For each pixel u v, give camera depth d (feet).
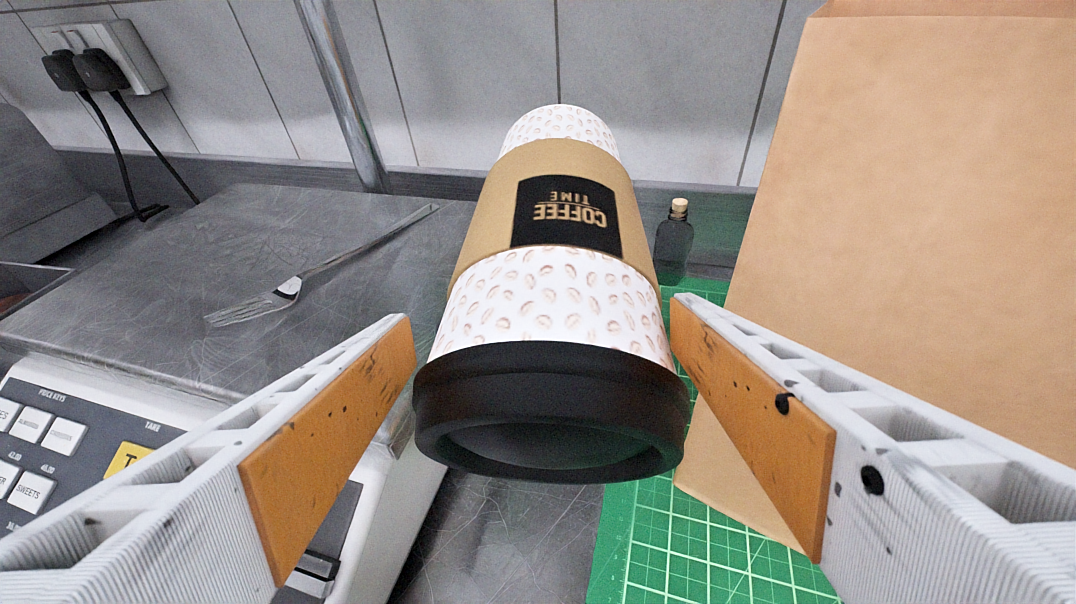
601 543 0.959
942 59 0.389
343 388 0.216
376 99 1.720
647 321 0.295
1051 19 0.344
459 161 1.798
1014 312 0.466
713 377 0.236
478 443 0.303
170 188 2.363
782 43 1.226
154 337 0.971
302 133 1.940
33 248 2.021
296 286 1.040
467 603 0.899
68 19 1.900
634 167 1.595
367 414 0.240
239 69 1.813
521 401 0.237
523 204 0.340
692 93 1.378
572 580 0.917
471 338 0.273
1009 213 0.425
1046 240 0.422
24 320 1.057
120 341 0.969
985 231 0.442
